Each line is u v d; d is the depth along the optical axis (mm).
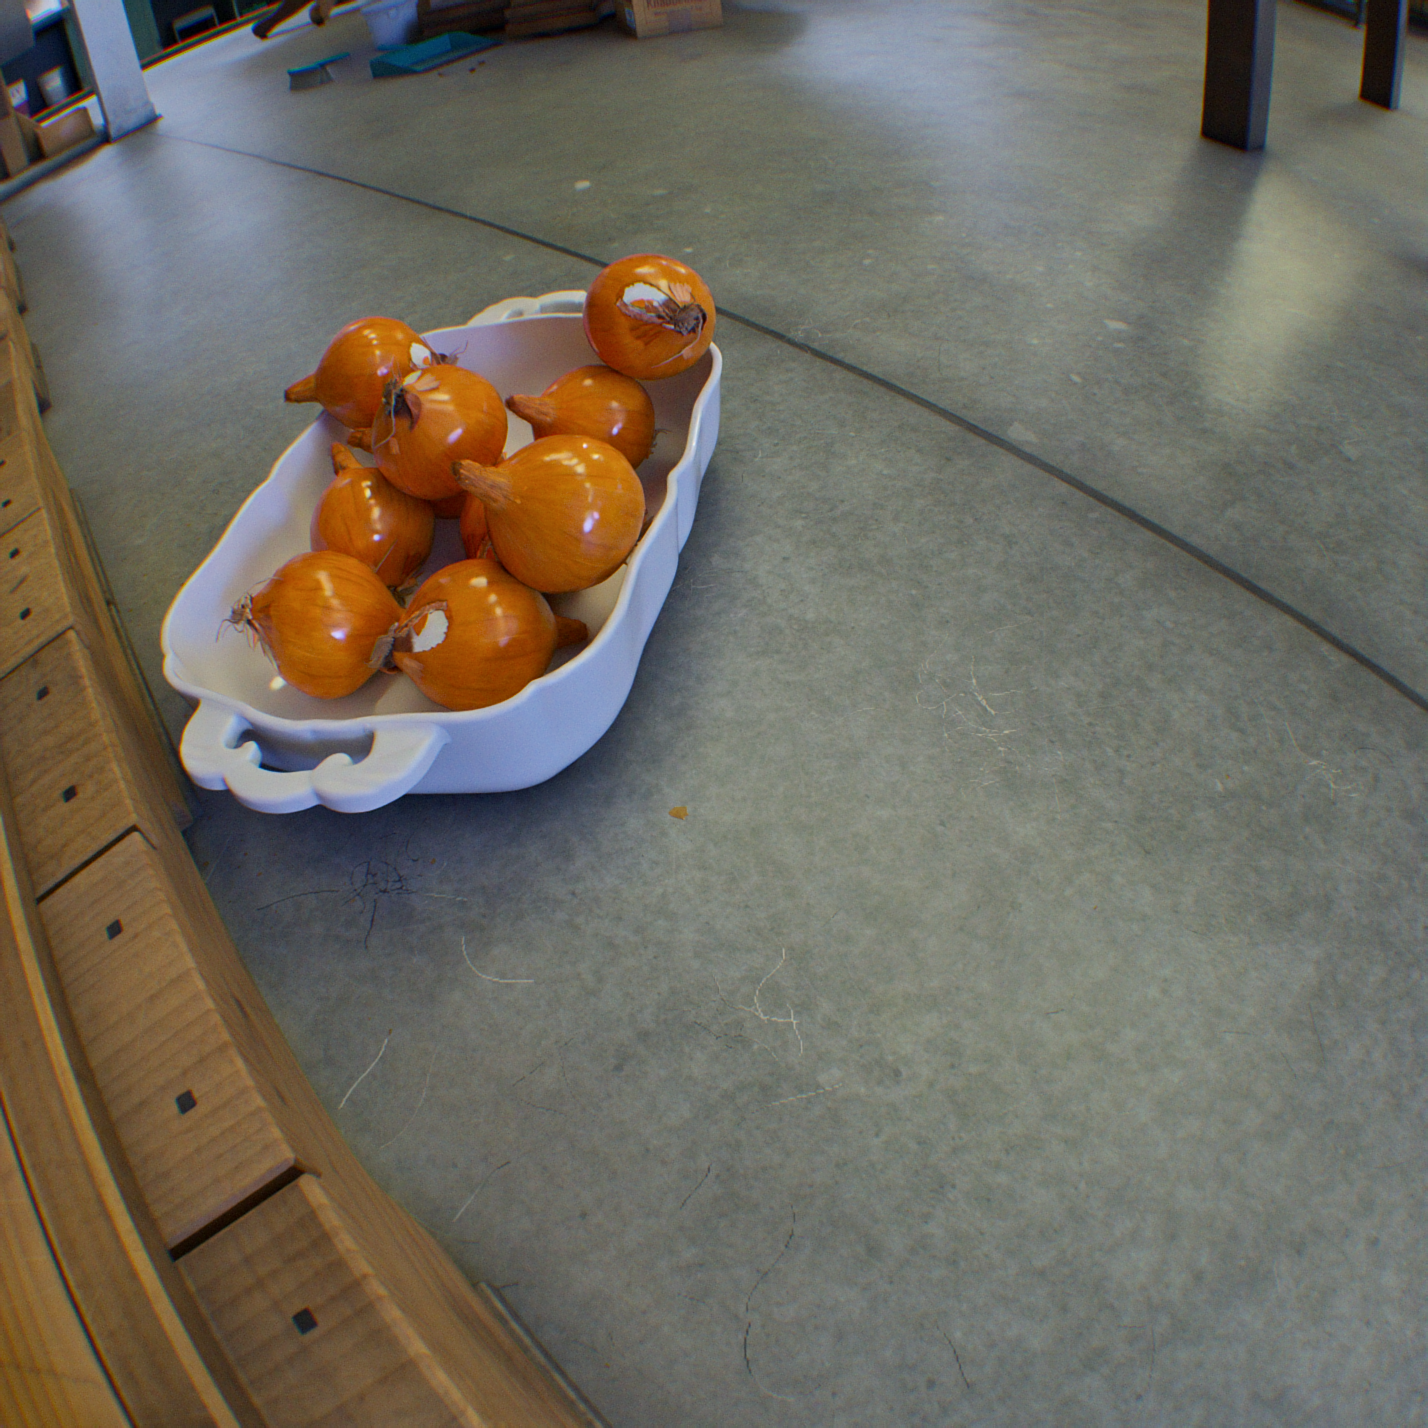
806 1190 328
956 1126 337
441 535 579
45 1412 146
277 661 458
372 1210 257
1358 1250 272
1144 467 573
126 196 1569
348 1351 181
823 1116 347
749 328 724
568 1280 312
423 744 383
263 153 1491
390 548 502
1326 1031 334
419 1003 392
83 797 301
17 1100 204
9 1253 174
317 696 473
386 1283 198
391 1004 392
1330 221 863
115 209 1506
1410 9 2796
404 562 515
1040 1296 290
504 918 416
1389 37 1206
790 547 551
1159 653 474
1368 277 765
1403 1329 245
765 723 471
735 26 1673
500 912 418
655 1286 309
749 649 503
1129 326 693
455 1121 357
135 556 635
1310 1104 316
